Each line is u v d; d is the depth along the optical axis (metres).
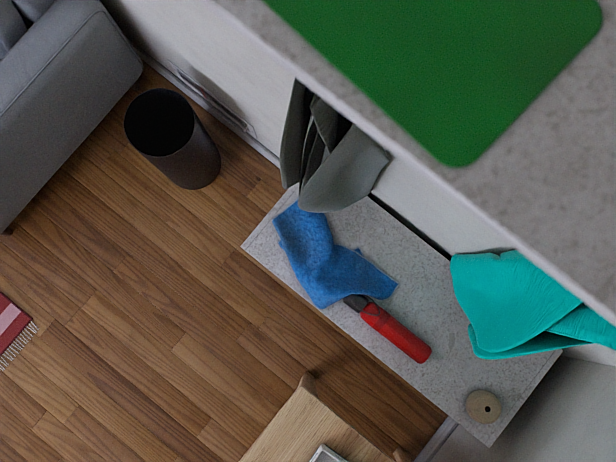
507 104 0.405
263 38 0.412
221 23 1.197
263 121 1.730
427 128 0.403
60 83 1.677
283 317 2.116
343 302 1.483
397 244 1.524
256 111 1.680
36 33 1.599
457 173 0.403
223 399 2.083
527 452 1.430
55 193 2.159
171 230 2.147
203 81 1.840
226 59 1.415
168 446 2.064
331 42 0.409
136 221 2.150
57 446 2.061
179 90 2.205
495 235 1.144
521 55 0.409
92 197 2.158
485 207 0.400
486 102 0.405
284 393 2.087
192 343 2.104
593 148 0.405
